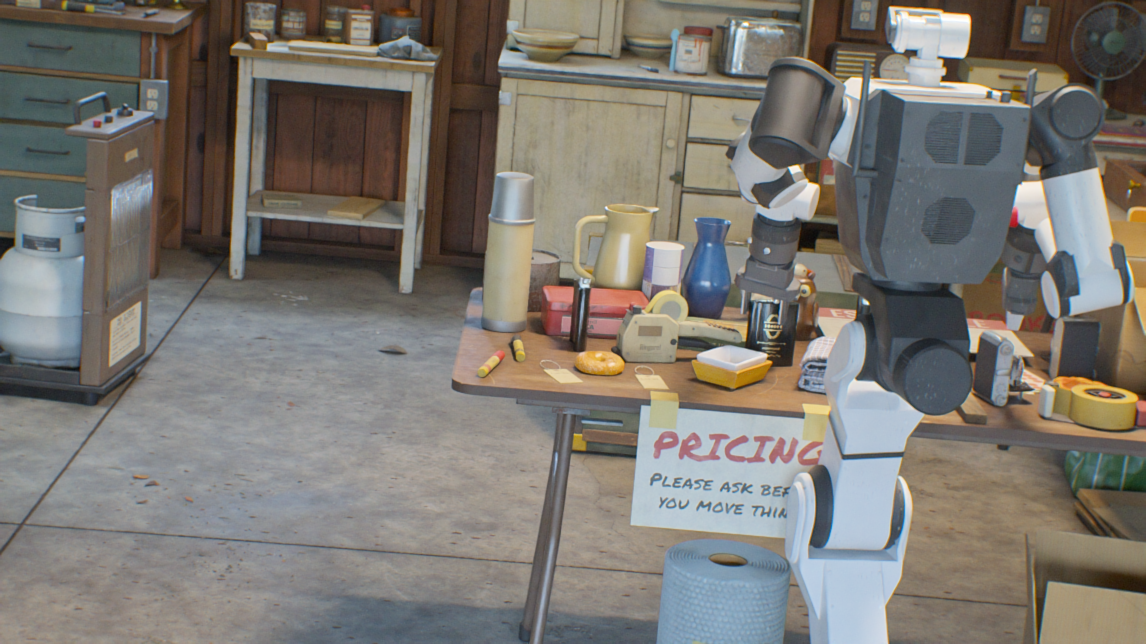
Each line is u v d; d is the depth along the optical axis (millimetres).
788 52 7478
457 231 8292
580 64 7512
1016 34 8004
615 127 7499
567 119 7495
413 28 7841
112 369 6212
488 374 3990
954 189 3425
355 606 4868
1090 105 3526
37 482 5505
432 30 8117
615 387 3975
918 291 3579
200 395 6339
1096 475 6042
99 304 6067
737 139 3743
